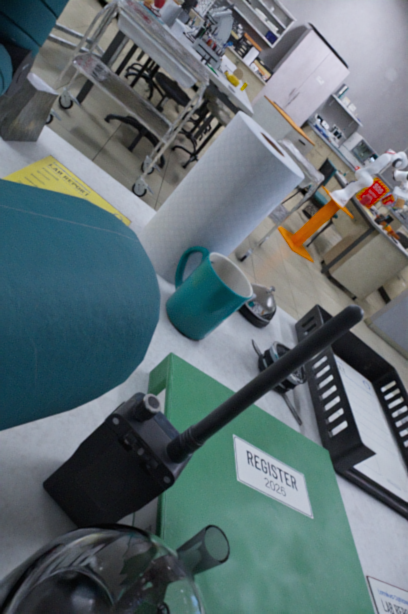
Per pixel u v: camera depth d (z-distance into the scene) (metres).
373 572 0.516
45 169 0.600
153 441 0.271
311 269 4.615
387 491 0.664
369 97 7.494
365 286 4.879
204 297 0.536
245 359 0.643
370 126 7.765
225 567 0.325
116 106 3.619
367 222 4.650
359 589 0.424
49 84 2.922
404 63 7.191
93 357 0.050
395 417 0.865
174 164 3.682
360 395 0.845
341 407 0.641
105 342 0.051
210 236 0.594
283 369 0.230
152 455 0.266
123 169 2.838
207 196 0.572
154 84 4.682
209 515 0.347
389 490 0.663
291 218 5.693
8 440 0.316
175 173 3.541
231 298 0.531
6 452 0.309
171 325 0.564
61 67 3.316
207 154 0.581
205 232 0.591
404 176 4.613
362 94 7.468
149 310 0.058
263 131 0.615
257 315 0.734
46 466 0.323
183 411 0.406
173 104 5.225
